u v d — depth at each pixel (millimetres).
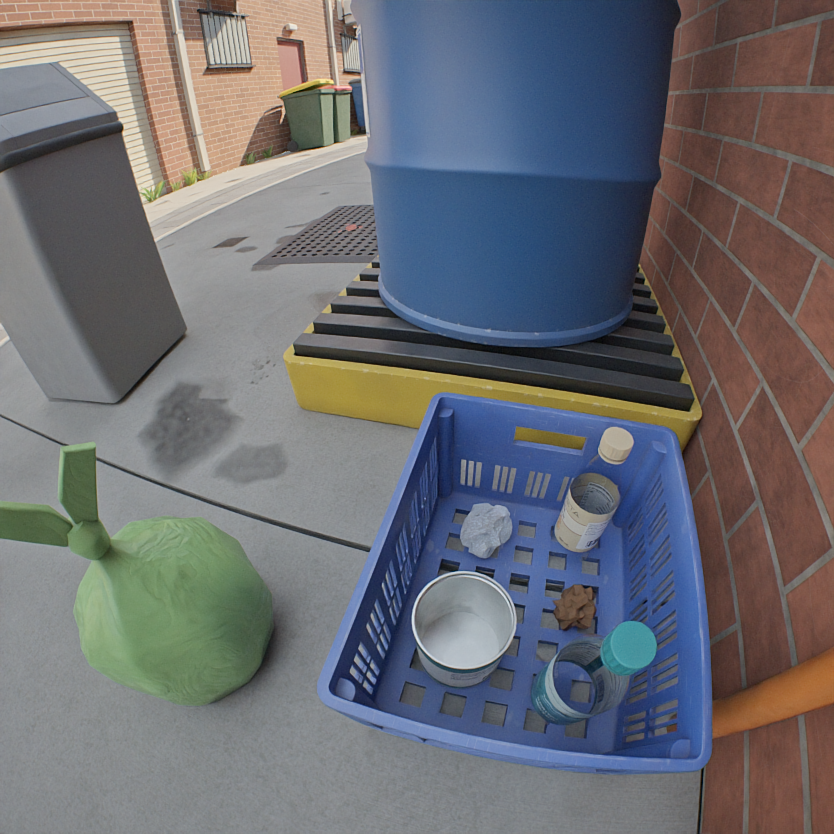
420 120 472
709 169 534
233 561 386
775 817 166
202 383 879
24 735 307
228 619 355
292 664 435
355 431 734
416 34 387
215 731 365
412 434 722
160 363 964
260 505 619
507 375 629
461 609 460
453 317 666
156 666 291
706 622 259
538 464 517
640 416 569
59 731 325
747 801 206
